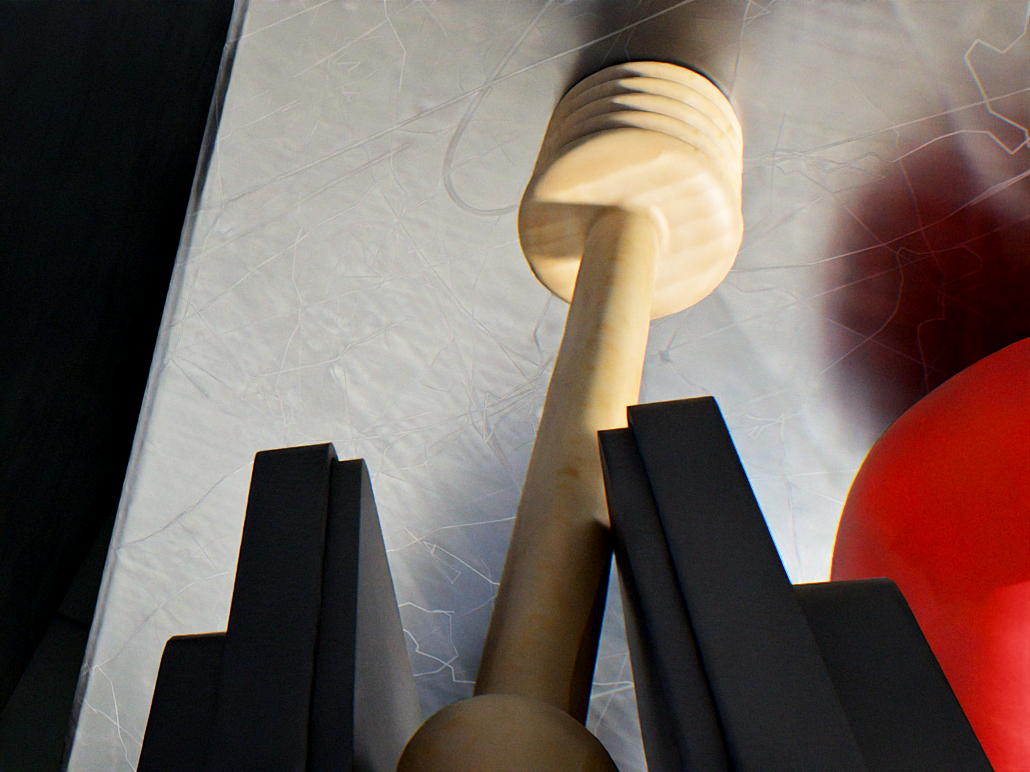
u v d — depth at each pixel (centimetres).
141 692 23.0
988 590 11.8
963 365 15.7
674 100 14.6
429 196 17.4
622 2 15.6
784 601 7.1
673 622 7.3
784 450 16.9
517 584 9.1
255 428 19.9
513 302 17.6
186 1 48.4
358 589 8.4
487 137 16.8
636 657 9.1
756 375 16.7
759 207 15.9
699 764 6.5
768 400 16.8
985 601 11.8
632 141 13.7
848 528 13.6
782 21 15.0
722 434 8.5
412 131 17.2
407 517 19.5
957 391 13.2
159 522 21.3
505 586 9.2
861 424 16.4
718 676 6.7
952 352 15.7
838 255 15.8
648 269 12.9
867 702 7.4
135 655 22.7
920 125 14.9
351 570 8.5
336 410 19.3
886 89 14.9
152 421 20.6
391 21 16.7
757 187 15.8
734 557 7.5
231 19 17.7
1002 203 14.9
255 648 7.9
